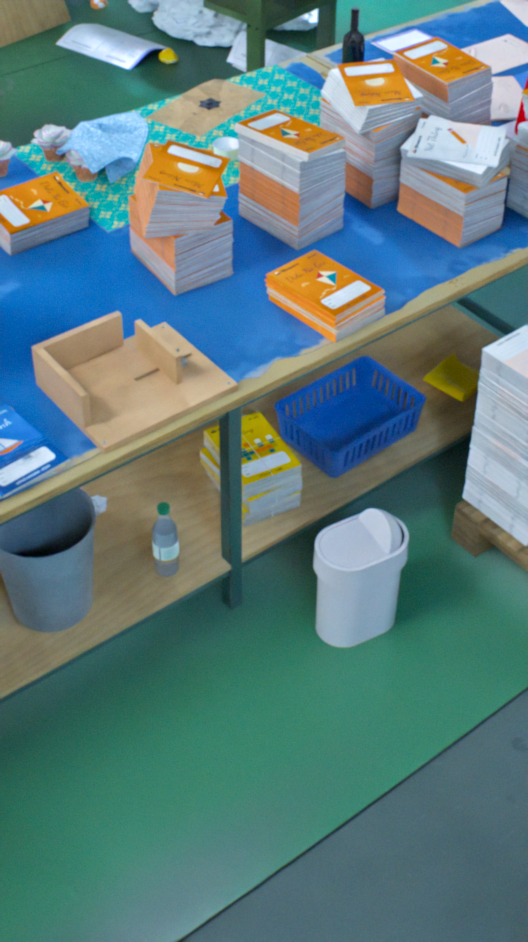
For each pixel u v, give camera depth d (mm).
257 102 4109
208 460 3430
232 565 3257
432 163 3385
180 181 3119
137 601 3141
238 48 6082
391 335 4070
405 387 3689
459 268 3360
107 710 3077
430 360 3970
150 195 3126
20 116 5593
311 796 2898
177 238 3129
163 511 3093
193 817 2843
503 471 3342
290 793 2903
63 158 3771
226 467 3062
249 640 3272
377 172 3533
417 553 3539
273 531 3353
